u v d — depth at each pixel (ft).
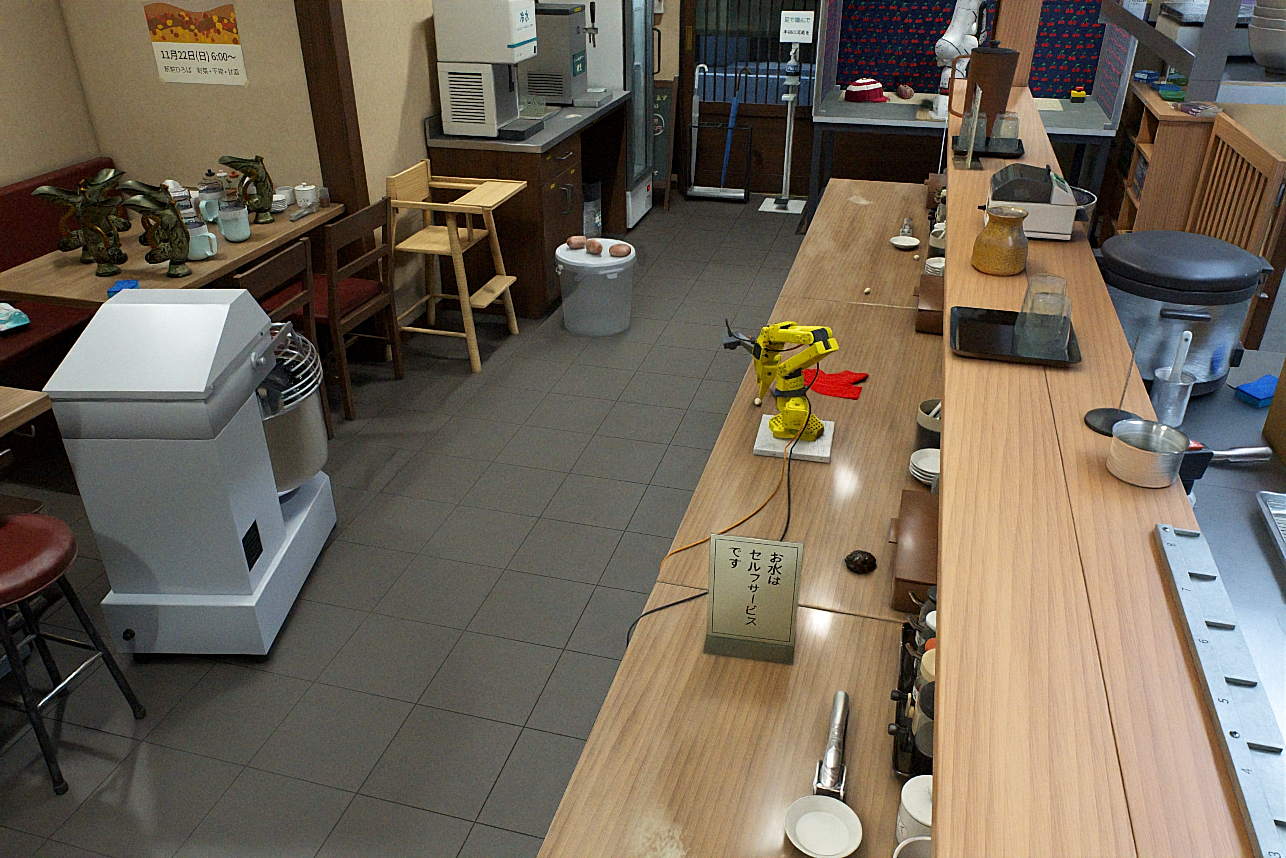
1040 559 3.337
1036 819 2.402
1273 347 12.030
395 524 10.700
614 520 10.737
